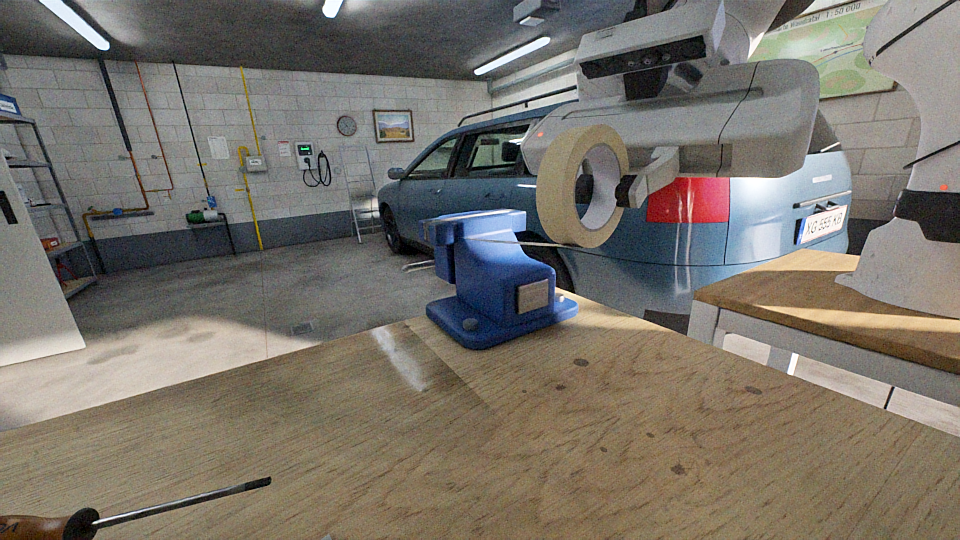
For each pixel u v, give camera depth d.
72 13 2.820
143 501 0.218
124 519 0.186
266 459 0.244
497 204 2.288
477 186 2.501
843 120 2.769
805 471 0.209
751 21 0.283
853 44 2.642
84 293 3.686
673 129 0.240
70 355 2.336
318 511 0.204
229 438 0.266
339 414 0.285
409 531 0.190
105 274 4.396
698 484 0.206
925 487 0.195
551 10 2.687
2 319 2.191
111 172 4.289
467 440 0.249
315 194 5.472
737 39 0.274
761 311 0.453
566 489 0.208
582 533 0.183
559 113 0.332
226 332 2.528
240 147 4.788
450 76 5.867
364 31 3.708
